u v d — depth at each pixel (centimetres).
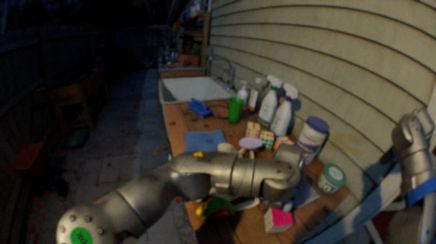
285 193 17.4
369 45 29.9
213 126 74.8
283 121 63.6
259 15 81.4
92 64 288.5
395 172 24.6
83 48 228.6
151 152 169.1
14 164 41.9
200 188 21.1
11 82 44.8
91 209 10.2
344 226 42.0
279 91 81.2
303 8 51.4
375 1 19.2
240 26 105.0
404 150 9.1
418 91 15.6
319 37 49.5
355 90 40.0
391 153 16.0
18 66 51.8
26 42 53.2
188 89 151.6
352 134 43.9
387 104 28.3
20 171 44.4
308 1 46.5
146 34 477.3
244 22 97.5
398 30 16.4
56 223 61.6
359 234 80.6
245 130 74.6
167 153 171.9
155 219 15.0
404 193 7.1
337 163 50.7
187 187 20.4
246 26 97.9
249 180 18.7
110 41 419.5
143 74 465.3
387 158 16.9
